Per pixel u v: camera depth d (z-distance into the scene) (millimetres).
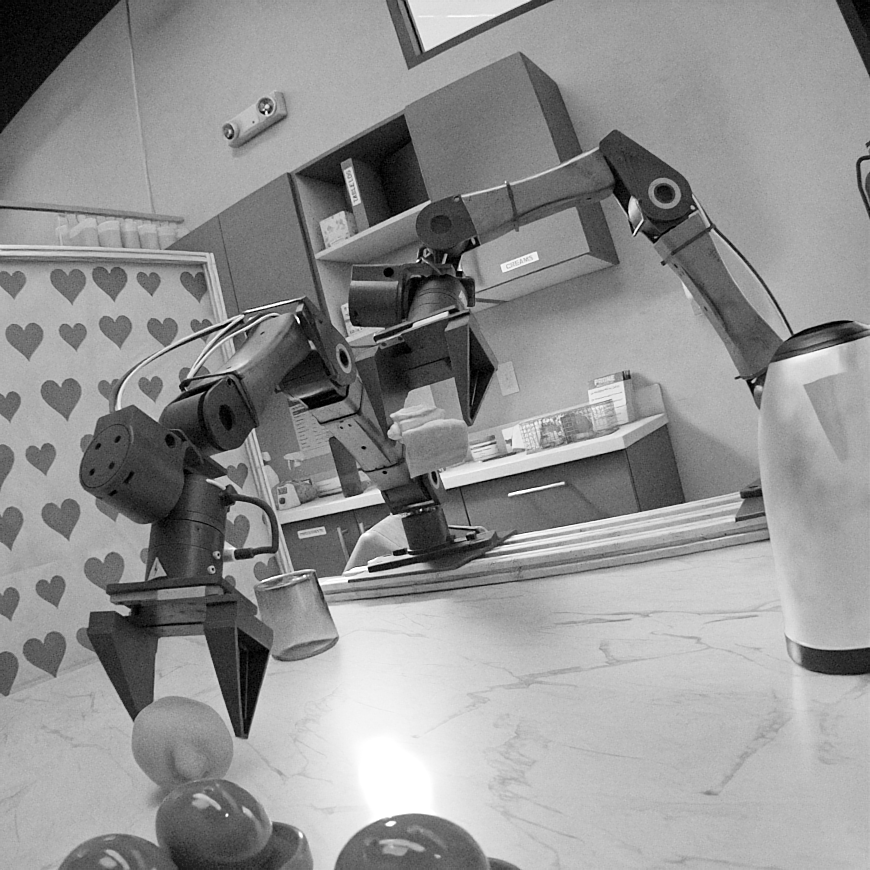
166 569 487
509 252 2113
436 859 213
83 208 2758
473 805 345
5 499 884
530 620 684
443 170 2188
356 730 501
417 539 1004
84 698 736
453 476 2005
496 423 2582
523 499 1926
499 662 582
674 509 885
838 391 333
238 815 285
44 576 908
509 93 2039
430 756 425
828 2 1770
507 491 1948
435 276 780
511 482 1938
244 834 280
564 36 2249
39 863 335
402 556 1025
